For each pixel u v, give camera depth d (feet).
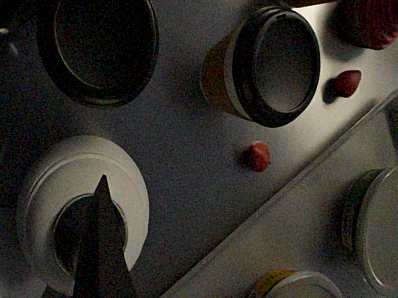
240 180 1.121
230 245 1.113
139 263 1.014
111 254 0.394
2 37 0.835
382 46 1.161
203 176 1.070
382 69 1.317
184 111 1.028
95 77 0.601
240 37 0.732
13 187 0.872
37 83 0.873
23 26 0.850
